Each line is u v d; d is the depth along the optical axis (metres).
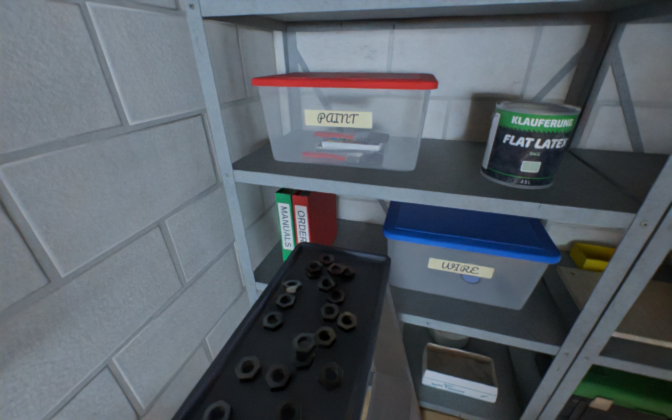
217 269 0.827
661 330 0.687
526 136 0.553
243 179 0.702
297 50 0.943
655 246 0.512
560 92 0.808
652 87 0.750
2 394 0.401
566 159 0.761
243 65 0.824
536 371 1.004
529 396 0.931
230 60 0.766
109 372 0.549
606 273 0.559
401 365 0.570
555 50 0.769
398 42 0.860
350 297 0.407
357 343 0.342
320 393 0.292
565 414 0.873
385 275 0.433
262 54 0.907
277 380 0.303
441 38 0.826
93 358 0.516
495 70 0.826
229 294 0.901
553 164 0.573
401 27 0.832
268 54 0.940
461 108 0.895
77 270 0.474
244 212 0.924
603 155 0.791
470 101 0.880
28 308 0.417
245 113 0.862
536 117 0.533
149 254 0.602
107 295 0.526
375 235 1.095
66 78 0.425
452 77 0.863
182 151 0.650
